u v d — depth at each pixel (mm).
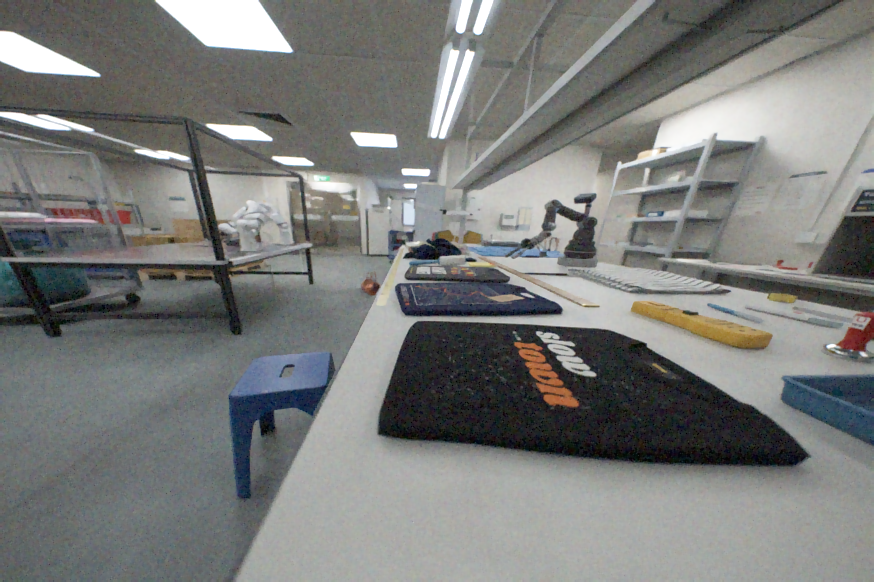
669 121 2875
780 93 2007
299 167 6248
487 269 1019
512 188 4137
